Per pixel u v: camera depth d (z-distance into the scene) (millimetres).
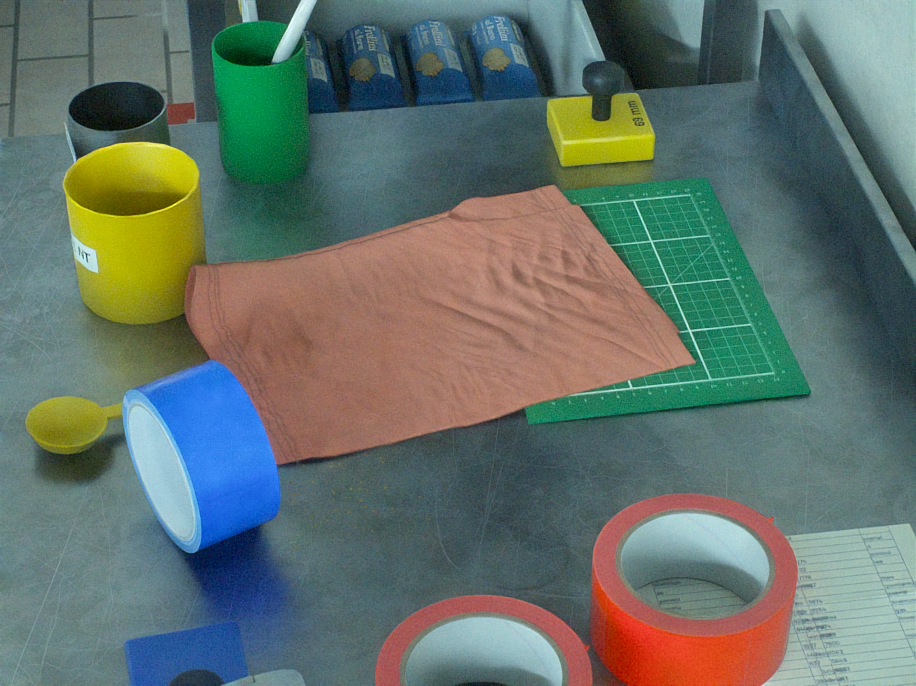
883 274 1275
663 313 1286
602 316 1280
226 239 1357
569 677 981
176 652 1031
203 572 1109
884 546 1127
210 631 1042
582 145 1417
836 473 1174
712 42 1622
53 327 1281
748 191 1405
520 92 1967
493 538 1131
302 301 1293
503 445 1193
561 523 1140
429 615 1013
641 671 1031
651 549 1085
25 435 1198
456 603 1020
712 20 1610
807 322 1287
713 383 1234
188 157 1281
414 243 1343
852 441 1197
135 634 1072
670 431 1203
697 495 1085
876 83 1358
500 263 1325
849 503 1154
